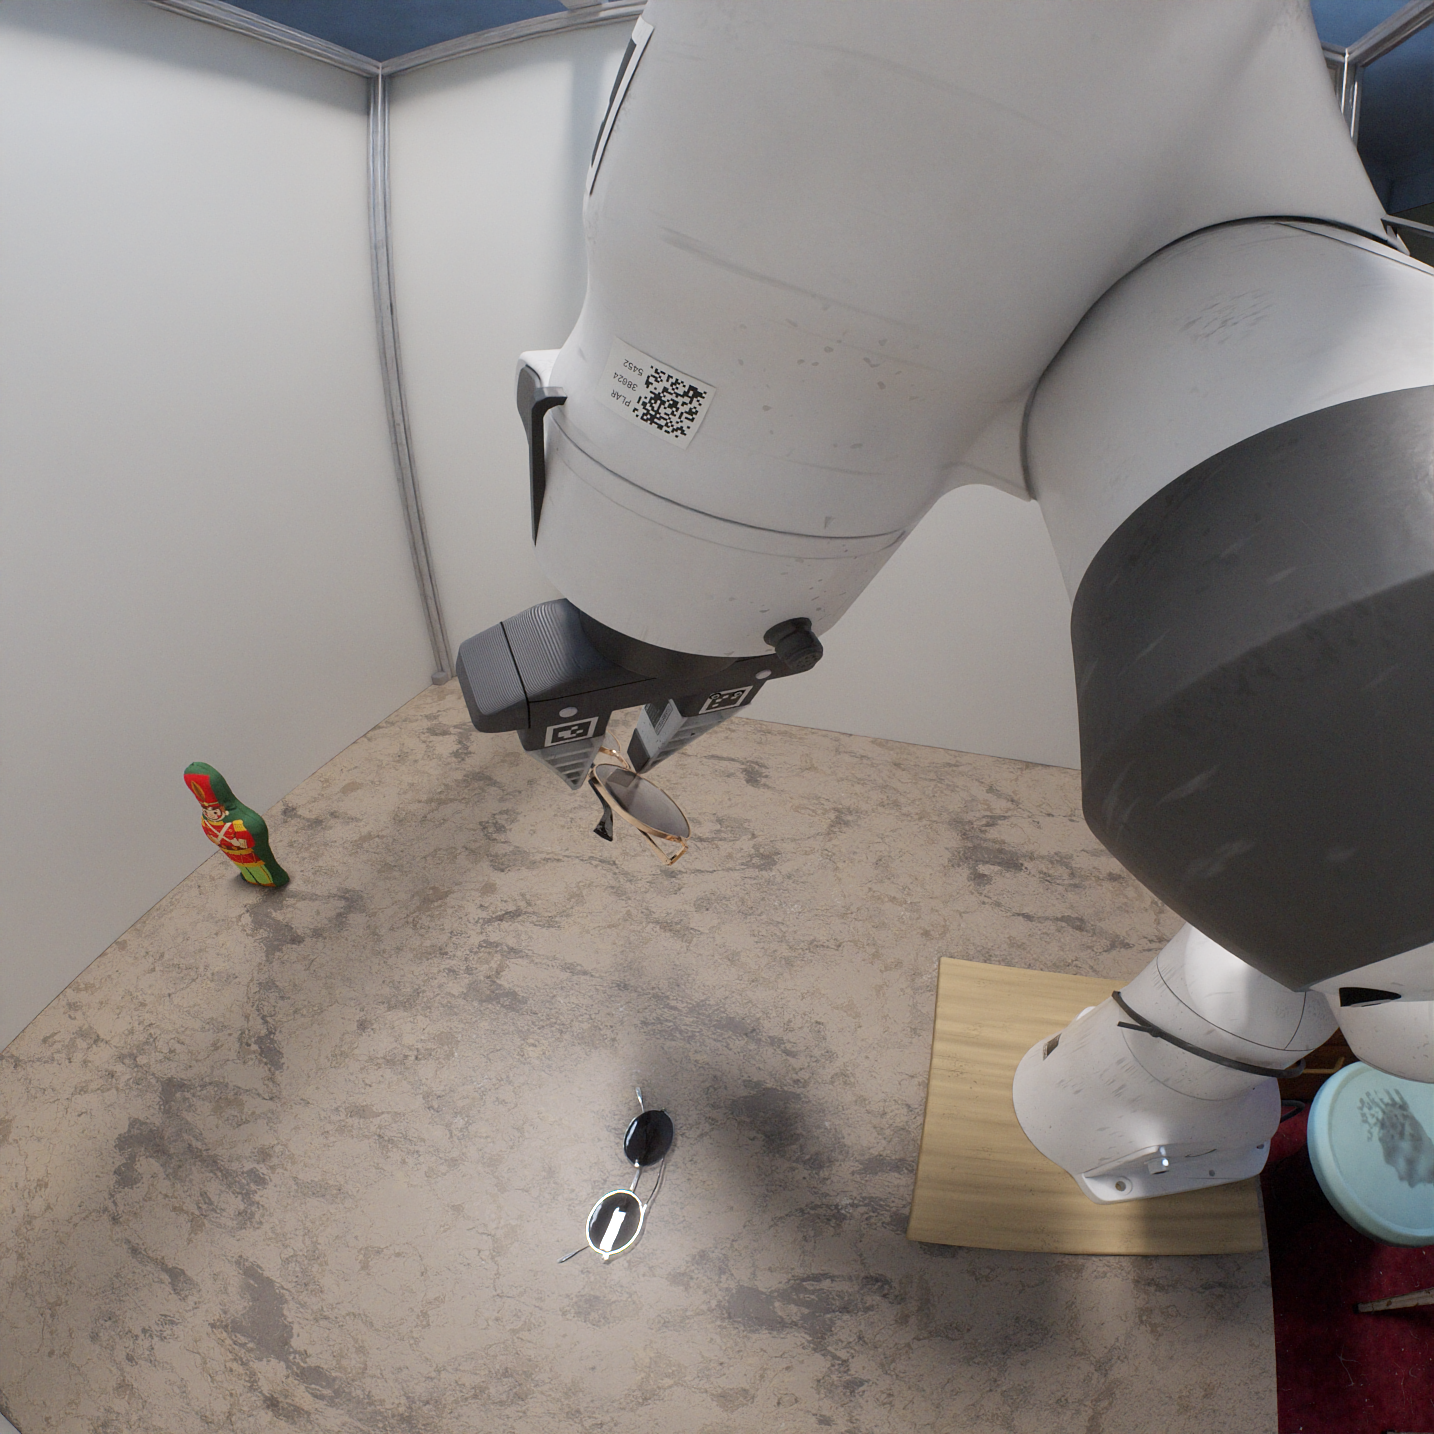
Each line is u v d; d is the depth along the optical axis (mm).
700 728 285
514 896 589
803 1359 246
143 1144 318
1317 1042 223
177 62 234
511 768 772
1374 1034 135
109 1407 140
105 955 465
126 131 245
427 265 585
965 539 654
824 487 101
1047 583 657
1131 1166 323
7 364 276
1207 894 56
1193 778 51
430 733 836
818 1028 472
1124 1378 204
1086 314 80
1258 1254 258
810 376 81
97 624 434
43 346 297
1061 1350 231
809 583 125
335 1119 373
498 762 782
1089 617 73
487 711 185
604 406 99
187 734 554
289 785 708
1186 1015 264
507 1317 264
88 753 446
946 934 557
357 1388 203
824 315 70
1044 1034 447
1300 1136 805
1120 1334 233
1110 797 65
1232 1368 189
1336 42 727
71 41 155
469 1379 222
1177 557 54
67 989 422
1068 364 84
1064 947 537
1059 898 592
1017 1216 317
